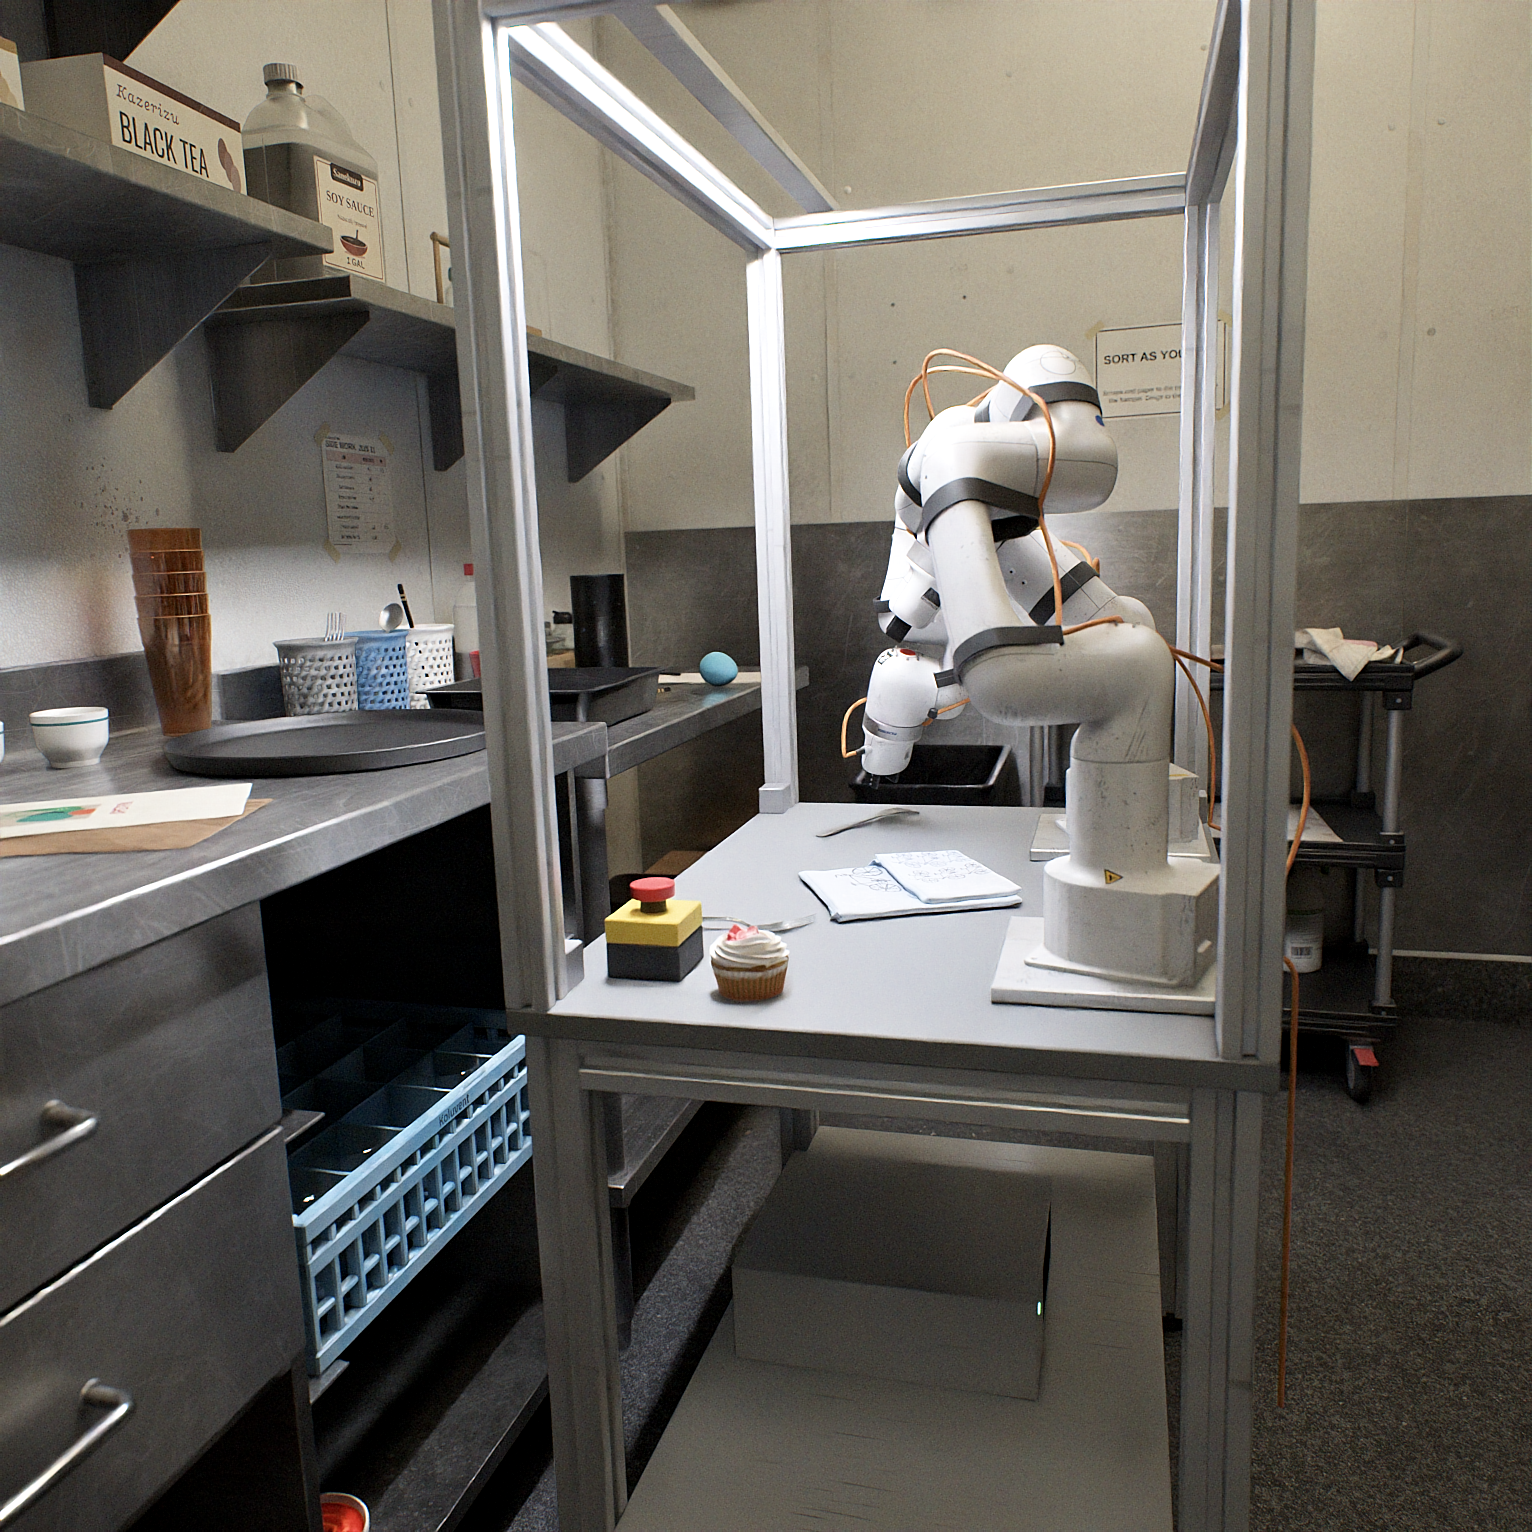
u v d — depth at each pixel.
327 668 1.815
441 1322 1.598
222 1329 0.924
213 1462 1.076
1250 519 0.832
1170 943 1.006
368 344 1.942
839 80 2.843
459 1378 1.488
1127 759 1.018
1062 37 2.702
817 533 3.029
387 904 1.630
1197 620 1.625
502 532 0.977
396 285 2.187
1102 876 1.039
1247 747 0.857
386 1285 1.199
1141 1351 1.357
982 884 1.314
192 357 1.717
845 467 2.986
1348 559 2.717
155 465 1.654
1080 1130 0.944
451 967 1.619
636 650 3.209
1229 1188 0.932
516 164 2.604
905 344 2.900
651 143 1.242
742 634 3.124
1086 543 2.861
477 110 0.925
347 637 1.835
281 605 1.902
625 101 1.180
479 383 0.966
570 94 1.087
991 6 2.730
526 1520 1.465
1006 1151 1.809
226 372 1.755
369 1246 1.191
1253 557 0.835
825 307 2.936
